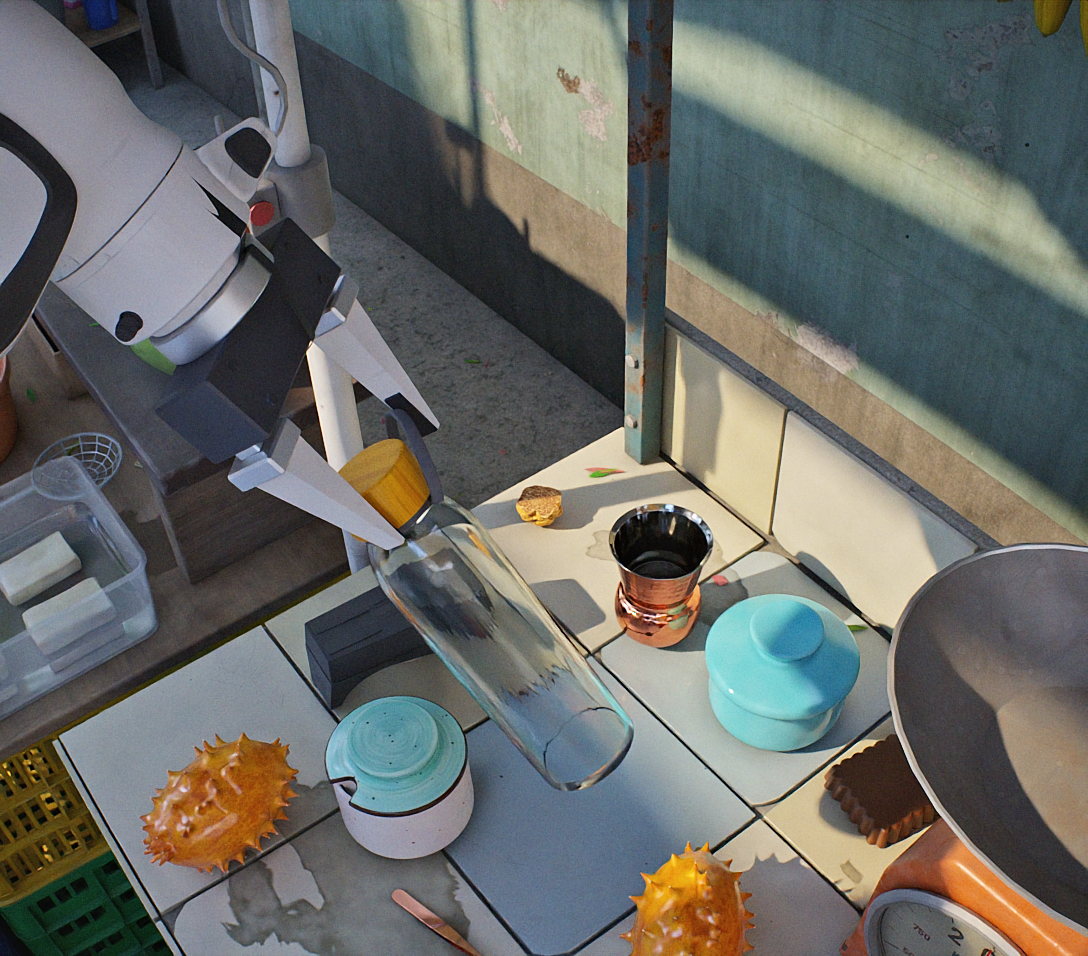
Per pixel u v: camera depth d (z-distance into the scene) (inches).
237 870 34.61
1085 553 26.34
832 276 70.14
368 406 98.11
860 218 66.07
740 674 35.59
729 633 36.68
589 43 78.29
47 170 18.33
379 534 24.43
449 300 108.09
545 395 98.37
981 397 64.65
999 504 67.13
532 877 34.18
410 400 26.21
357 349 25.29
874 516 37.88
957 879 25.34
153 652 48.01
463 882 34.11
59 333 49.36
